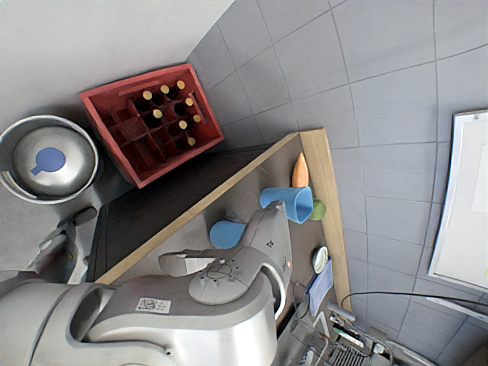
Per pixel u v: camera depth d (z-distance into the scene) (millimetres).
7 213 648
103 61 394
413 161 324
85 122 757
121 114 707
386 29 243
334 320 754
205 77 629
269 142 594
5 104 316
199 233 293
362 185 440
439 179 301
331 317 766
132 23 317
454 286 366
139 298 77
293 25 343
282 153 428
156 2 290
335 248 620
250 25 406
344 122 389
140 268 235
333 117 401
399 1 209
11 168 383
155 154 778
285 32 363
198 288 84
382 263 520
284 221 174
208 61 573
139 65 515
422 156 307
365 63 296
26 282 74
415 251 414
